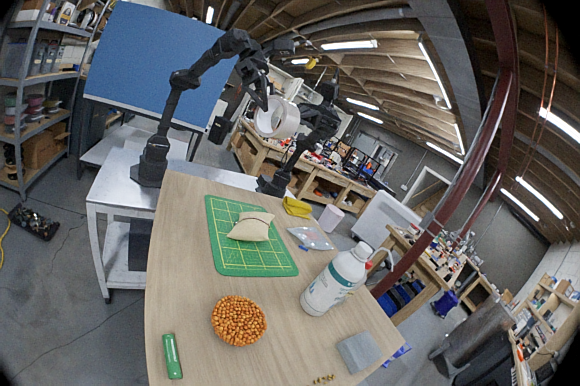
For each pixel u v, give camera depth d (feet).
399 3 3.533
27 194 2.257
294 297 1.310
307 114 1.521
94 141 5.179
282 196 3.751
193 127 4.734
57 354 0.930
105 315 2.121
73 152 4.485
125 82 3.360
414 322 5.851
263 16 9.113
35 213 2.190
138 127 9.290
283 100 1.218
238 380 0.642
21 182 1.889
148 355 0.544
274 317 1.084
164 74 3.690
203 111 4.589
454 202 2.855
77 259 2.486
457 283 10.173
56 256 2.136
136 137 5.378
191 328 0.781
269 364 0.783
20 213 1.726
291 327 1.063
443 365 3.845
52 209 2.711
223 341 0.802
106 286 2.150
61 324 1.367
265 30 11.743
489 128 2.248
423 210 19.049
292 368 0.803
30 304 1.072
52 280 1.757
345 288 1.084
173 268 1.035
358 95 15.558
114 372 1.437
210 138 13.191
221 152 12.283
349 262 1.079
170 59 3.541
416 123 11.854
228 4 8.721
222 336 0.785
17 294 0.924
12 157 1.576
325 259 1.949
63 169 3.771
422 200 19.228
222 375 0.635
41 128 2.317
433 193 19.823
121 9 2.207
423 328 5.656
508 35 0.949
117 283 2.280
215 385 0.575
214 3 8.919
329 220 9.334
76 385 0.792
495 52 2.260
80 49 3.461
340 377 0.819
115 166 2.156
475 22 1.930
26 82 1.160
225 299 0.959
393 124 16.256
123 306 2.494
